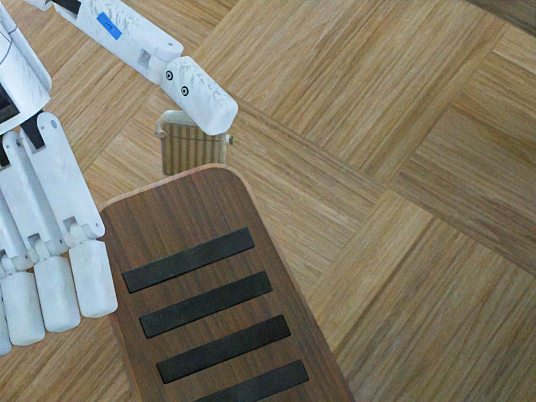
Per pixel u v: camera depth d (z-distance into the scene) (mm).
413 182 681
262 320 548
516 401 611
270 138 703
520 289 643
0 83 412
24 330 436
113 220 553
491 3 1133
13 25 429
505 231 661
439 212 670
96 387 630
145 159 701
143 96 724
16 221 440
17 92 417
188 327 545
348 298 647
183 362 539
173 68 370
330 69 725
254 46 738
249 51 736
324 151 696
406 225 667
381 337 634
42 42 751
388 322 638
